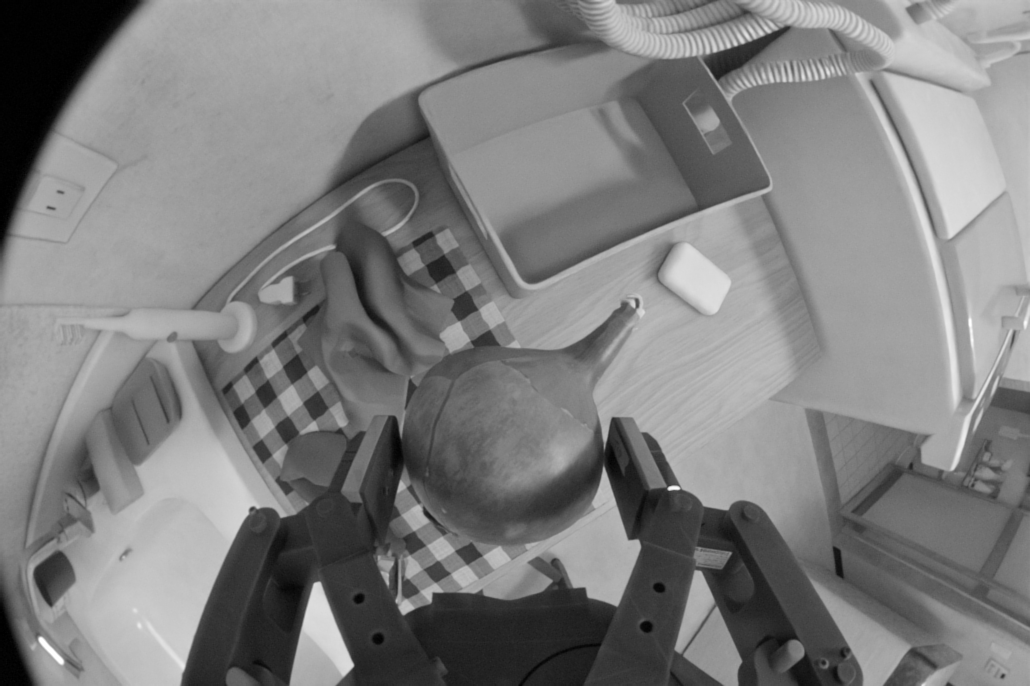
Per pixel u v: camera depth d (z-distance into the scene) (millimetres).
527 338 365
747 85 240
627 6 172
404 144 289
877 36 112
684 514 91
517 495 101
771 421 1484
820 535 1752
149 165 75
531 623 63
